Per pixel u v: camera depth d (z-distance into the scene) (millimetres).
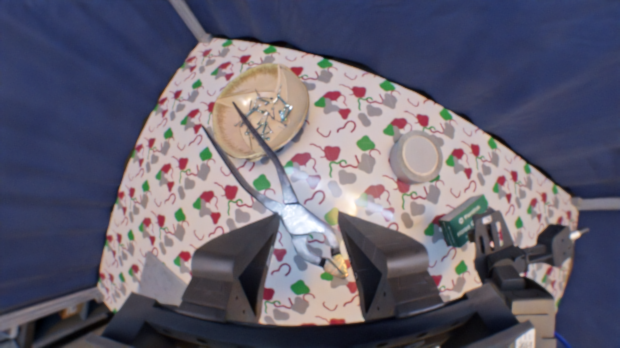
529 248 150
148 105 487
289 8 365
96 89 307
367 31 364
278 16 415
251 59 509
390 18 294
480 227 204
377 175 421
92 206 392
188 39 515
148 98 477
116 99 377
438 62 336
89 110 306
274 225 127
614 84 117
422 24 265
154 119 505
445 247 377
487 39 213
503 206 376
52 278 270
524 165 388
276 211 145
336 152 437
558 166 324
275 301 385
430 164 367
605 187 246
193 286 59
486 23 193
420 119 437
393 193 411
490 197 385
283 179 155
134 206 456
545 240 134
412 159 372
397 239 80
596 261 240
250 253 83
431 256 377
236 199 435
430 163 367
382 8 285
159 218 442
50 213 262
